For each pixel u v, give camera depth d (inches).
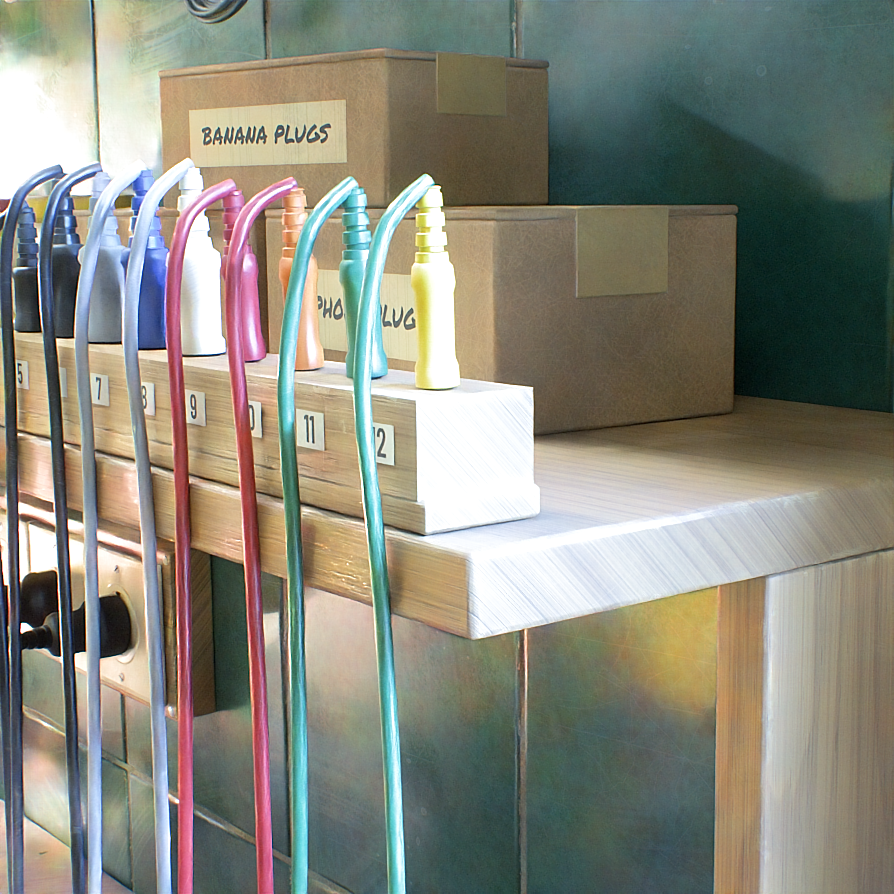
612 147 25.98
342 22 31.44
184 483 17.52
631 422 21.12
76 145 41.03
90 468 19.30
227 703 37.87
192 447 17.56
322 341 23.28
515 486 15.01
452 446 14.59
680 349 21.42
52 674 45.67
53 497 20.45
